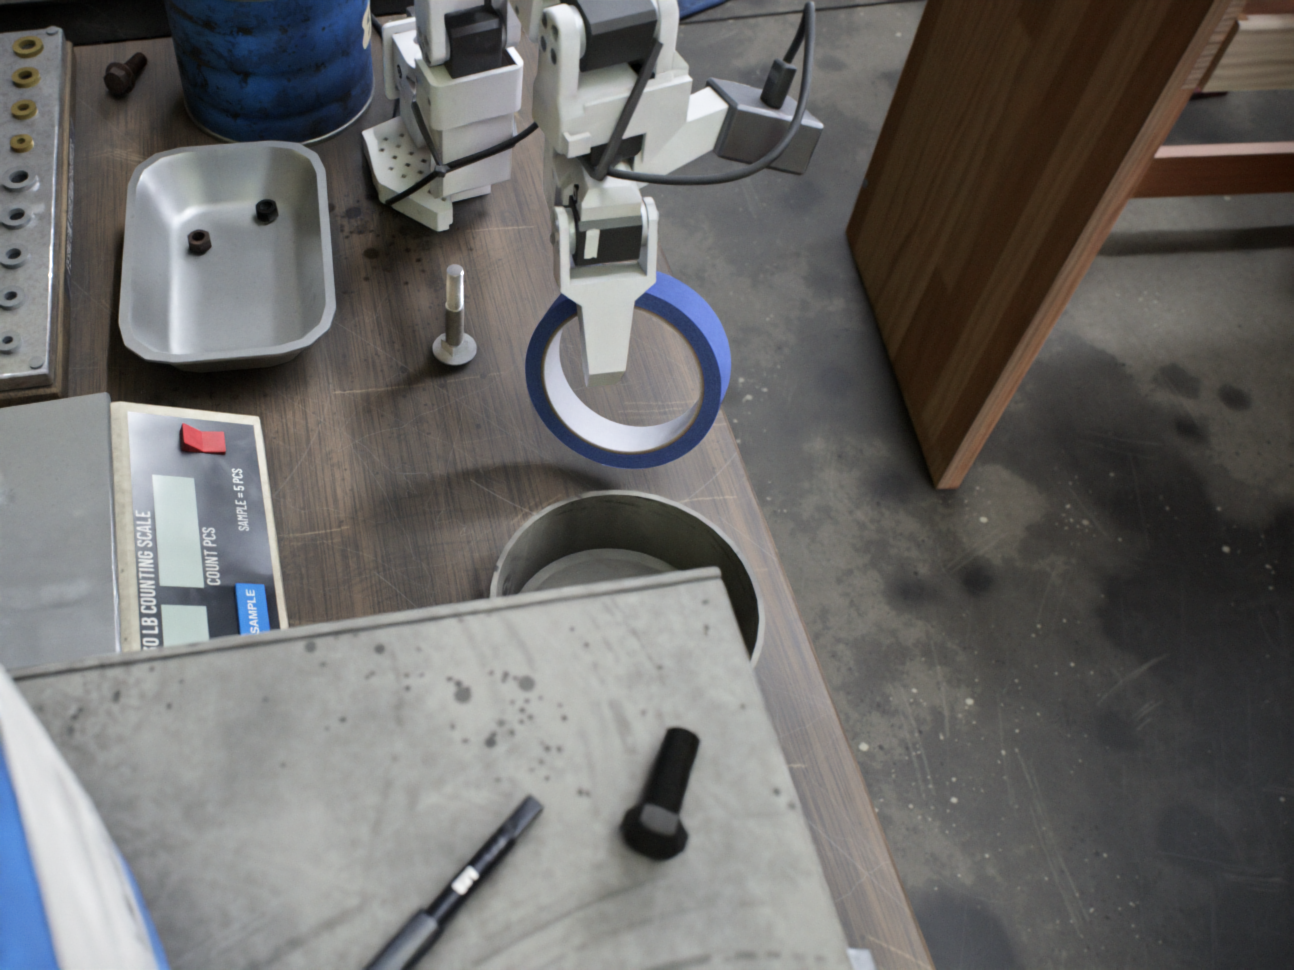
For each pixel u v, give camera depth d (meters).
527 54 0.836
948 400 1.661
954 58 1.599
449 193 0.699
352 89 0.774
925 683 1.540
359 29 0.750
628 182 0.507
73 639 0.500
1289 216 2.038
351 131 0.789
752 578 0.537
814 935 0.284
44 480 0.548
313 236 0.681
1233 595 1.611
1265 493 1.707
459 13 0.627
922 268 1.727
